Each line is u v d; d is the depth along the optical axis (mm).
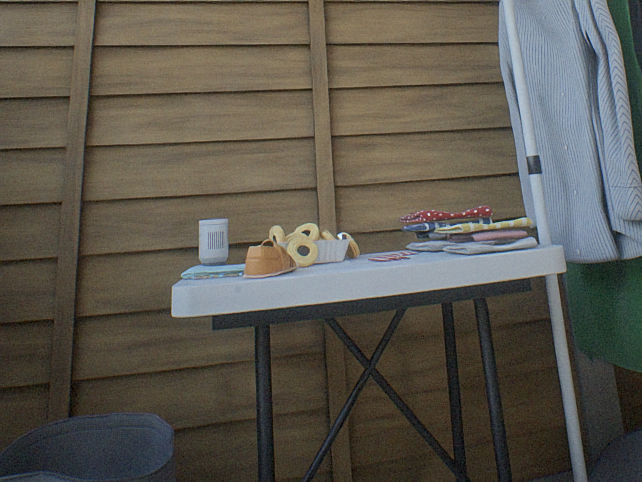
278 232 1123
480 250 1000
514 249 1045
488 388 992
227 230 1243
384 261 1032
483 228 1013
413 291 924
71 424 1026
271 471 870
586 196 1180
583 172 1203
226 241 1229
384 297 964
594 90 1157
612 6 1222
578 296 1340
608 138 1088
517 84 1299
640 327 1134
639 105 1155
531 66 1412
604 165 1117
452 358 1196
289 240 1135
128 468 1024
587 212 1165
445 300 985
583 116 1172
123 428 1040
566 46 1307
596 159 1143
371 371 1058
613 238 1110
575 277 1350
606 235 1110
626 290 1170
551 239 1306
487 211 1214
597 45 1120
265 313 914
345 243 1164
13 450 949
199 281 923
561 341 1123
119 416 1044
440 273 943
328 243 1144
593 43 1130
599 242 1122
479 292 1003
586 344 1305
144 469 1018
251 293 868
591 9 1152
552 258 994
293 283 886
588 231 1154
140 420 1040
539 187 1220
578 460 1055
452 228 1053
